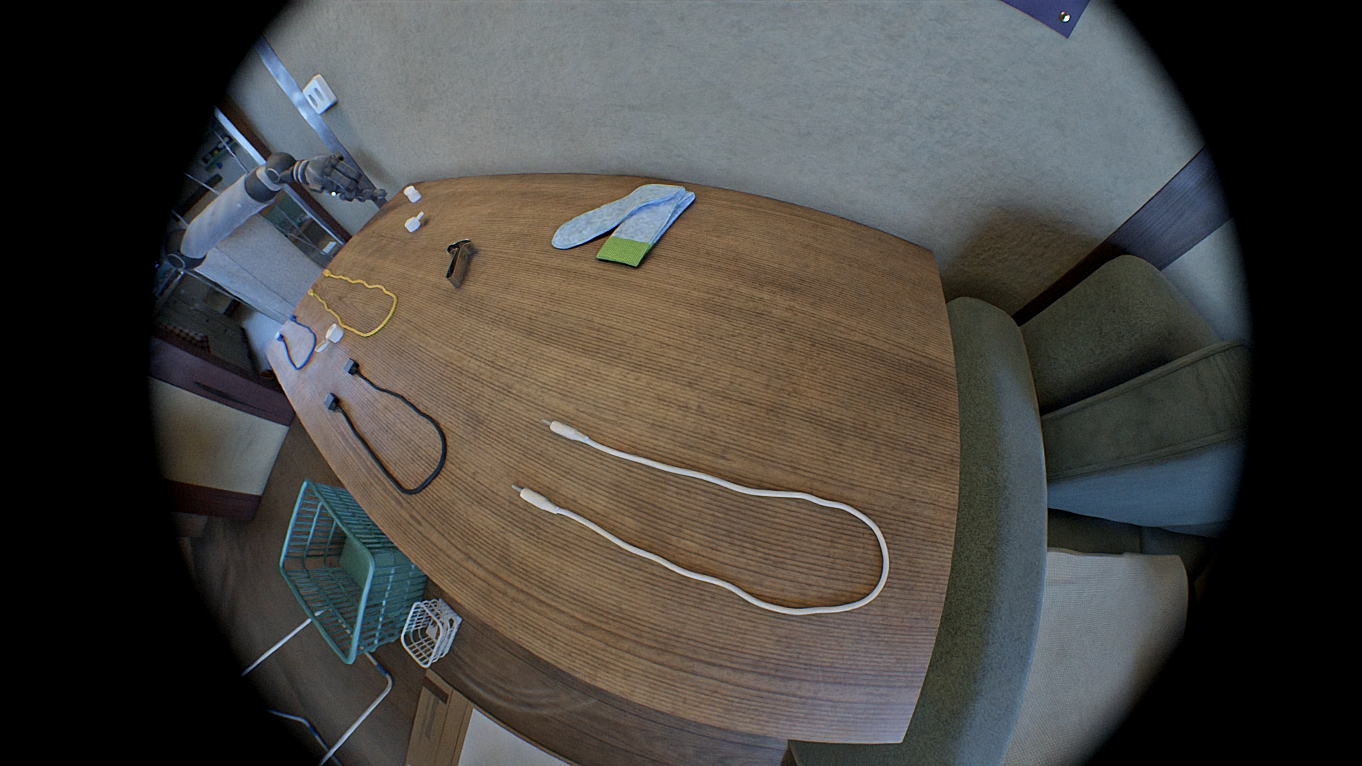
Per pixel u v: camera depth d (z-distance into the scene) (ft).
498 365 0.870
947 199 0.906
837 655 0.507
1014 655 0.446
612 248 1.050
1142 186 0.350
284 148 1.275
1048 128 0.468
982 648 0.496
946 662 0.536
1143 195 0.365
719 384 0.841
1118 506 0.629
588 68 0.863
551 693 1.631
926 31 0.449
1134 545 0.779
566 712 1.551
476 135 1.243
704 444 0.765
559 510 0.667
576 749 1.364
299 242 5.879
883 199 1.050
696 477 0.727
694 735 1.506
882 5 0.439
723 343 0.900
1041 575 0.563
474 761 1.093
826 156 0.988
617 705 1.631
